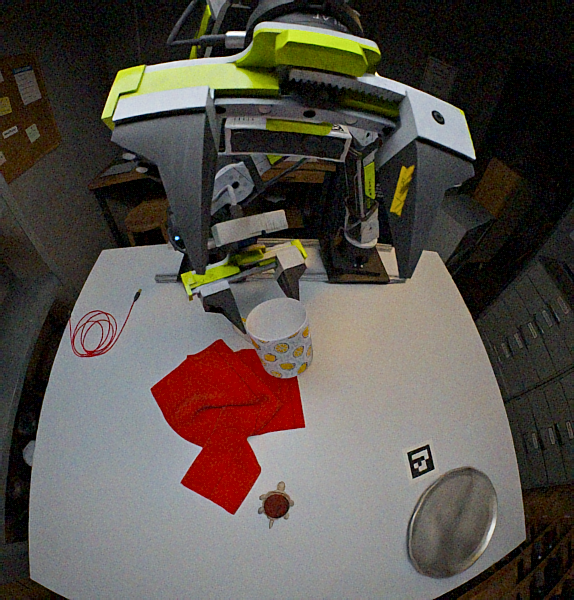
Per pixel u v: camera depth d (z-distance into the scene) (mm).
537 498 540
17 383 398
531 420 735
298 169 1214
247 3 71
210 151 82
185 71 68
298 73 68
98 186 1069
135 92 67
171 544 271
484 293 1936
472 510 290
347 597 218
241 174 280
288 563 270
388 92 72
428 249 1516
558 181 1957
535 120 1263
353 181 436
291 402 460
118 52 776
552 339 682
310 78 70
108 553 226
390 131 92
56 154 732
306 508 339
